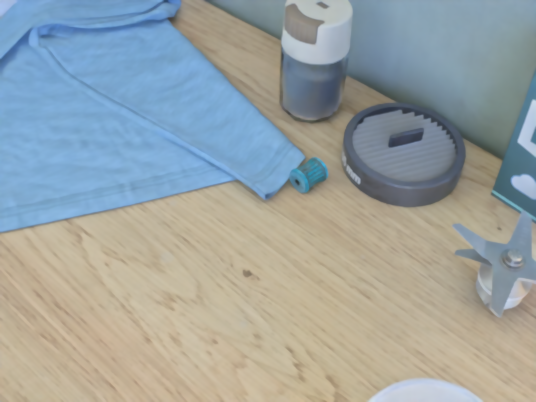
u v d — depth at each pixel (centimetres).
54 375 50.2
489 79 62.6
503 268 51.3
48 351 51.5
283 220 60.1
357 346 52.6
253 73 72.3
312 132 67.0
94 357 51.3
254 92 70.4
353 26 69.6
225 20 78.1
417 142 63.7
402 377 51.0
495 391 50.4
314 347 52.5
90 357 51.3
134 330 52.9
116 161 63.6
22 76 69.0
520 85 60.8
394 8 65.1
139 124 66.7
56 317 53.3
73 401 49.0
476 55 62.1
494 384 50.8
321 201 61.6
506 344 52.9
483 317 54.5
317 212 60.8
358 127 65.1
